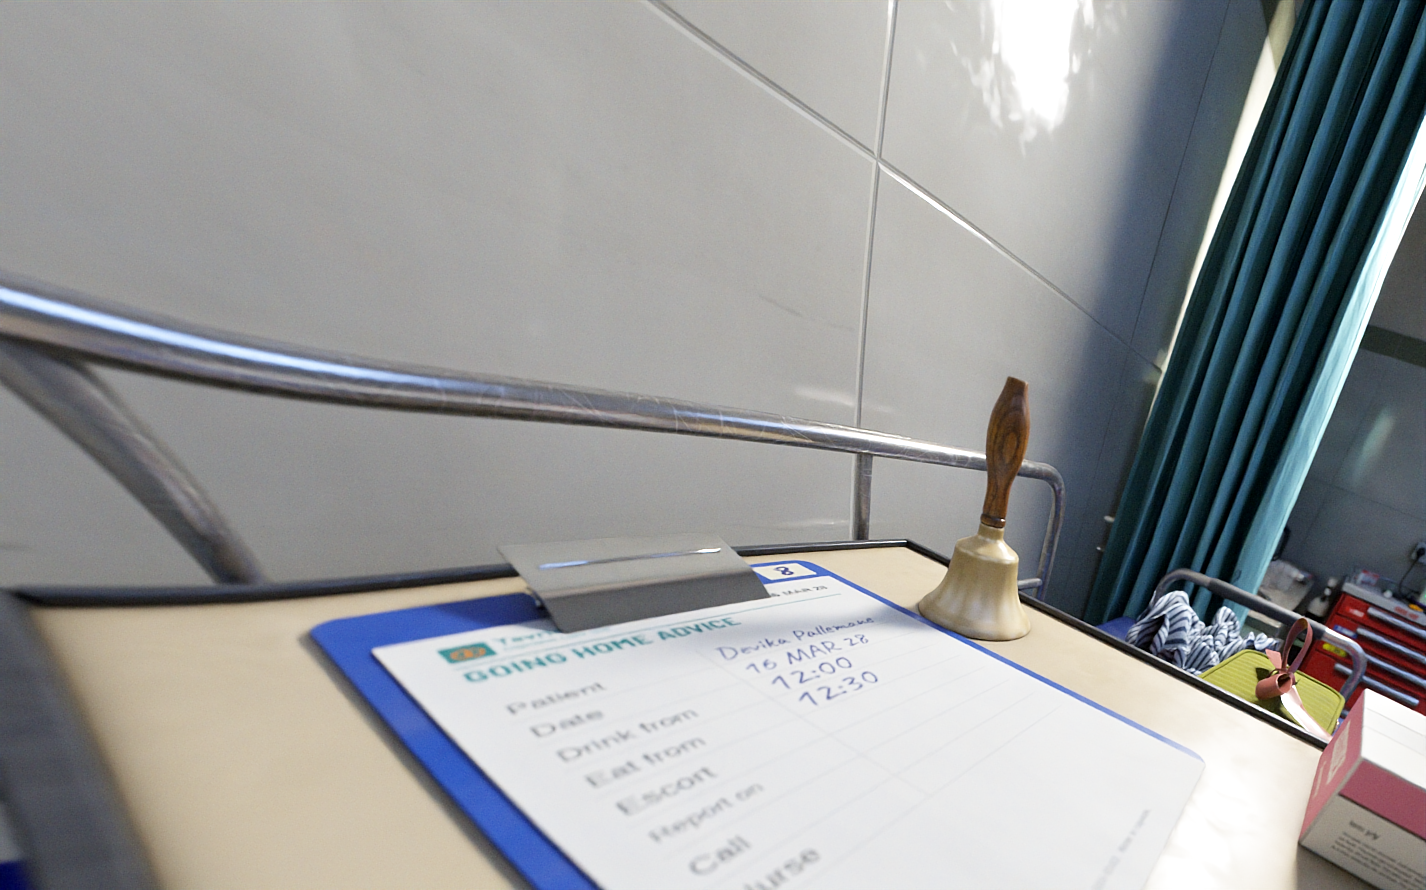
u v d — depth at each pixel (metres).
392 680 0.142
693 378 0.371
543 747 0.142
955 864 0.160
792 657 0.230
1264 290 0.809
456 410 0.193
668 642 0.208
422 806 0.117
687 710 0.178
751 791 0.157
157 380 0.185
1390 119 0.653
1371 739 0.227
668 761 0.156
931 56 0.381
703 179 0.309
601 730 0.156
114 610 0.129
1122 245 0.730
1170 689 0.350
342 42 0.185
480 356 0.262
